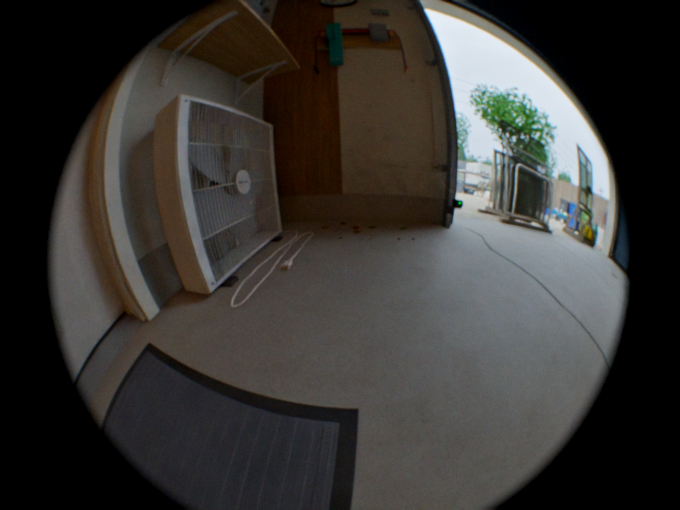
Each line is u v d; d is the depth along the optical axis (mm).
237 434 124
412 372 215
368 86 626
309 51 513
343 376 221
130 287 221
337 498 64
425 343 259
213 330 288
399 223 924
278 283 443
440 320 301
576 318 157
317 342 279
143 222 267
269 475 84
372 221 965
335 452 121
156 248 323
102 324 155
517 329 230
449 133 623
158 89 128
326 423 155
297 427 149
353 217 984
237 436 122
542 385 103
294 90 664
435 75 512
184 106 178
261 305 365
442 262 510
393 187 881
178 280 408
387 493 65
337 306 361
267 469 91
